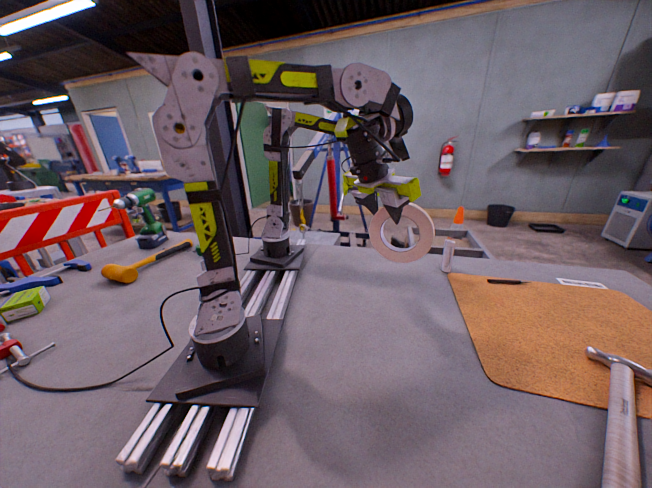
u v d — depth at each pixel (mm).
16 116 10702
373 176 399
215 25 2052
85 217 1252
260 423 358
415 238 2414
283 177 683
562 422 341
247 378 387
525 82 2732
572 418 345
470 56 2789
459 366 431
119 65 6384
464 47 2775
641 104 2525
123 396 407
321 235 1810
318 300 631
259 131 4648
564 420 343
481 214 3382
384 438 332
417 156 3362
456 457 309
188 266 849
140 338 532
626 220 2381
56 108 9666
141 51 5711
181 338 526
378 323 542
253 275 713
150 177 2746
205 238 324
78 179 3148
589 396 369
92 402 400
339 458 314
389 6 4240
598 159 2795
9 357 498
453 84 2935
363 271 761
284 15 4519
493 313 551
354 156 391
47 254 2112
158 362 469
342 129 363
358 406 374
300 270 786
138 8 4386
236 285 364
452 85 2942
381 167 395
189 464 307
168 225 3160
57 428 364
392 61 3032
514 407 362
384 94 343
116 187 3009
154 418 348
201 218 314
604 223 2995
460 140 3135
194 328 392
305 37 3204
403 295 634
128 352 496
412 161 3406
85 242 3304
